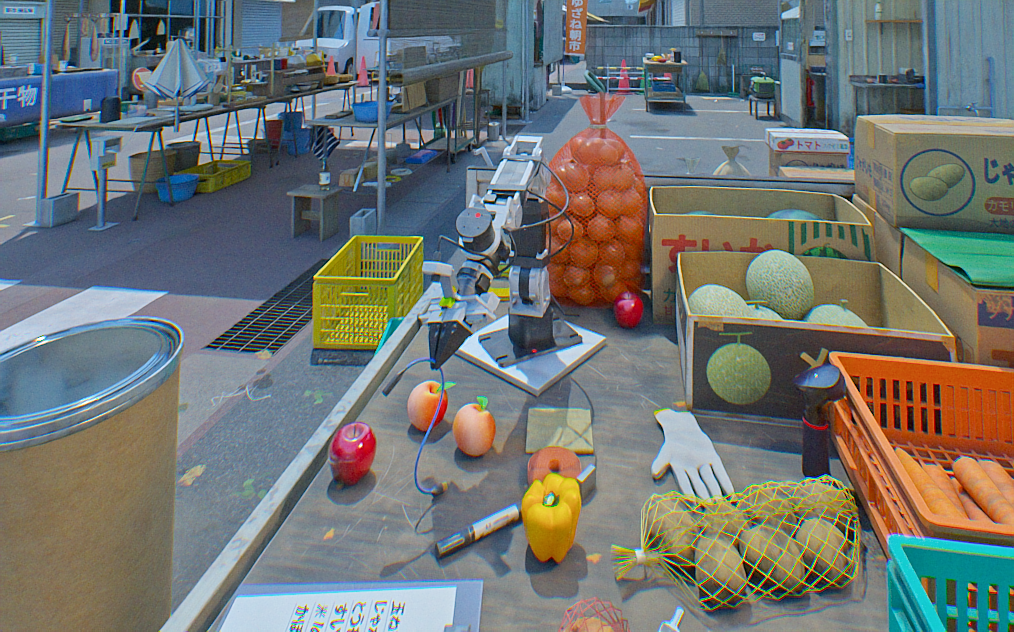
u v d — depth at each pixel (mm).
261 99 5537
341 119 4201
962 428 1003
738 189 1680
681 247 1442
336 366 2397
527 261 1298
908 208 1345
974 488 853
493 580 777
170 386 1297
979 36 4311
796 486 857
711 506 844
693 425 1049
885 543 809
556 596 756
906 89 6376
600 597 755
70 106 7353
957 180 1327
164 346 1352
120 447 1174
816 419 948
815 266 1378
